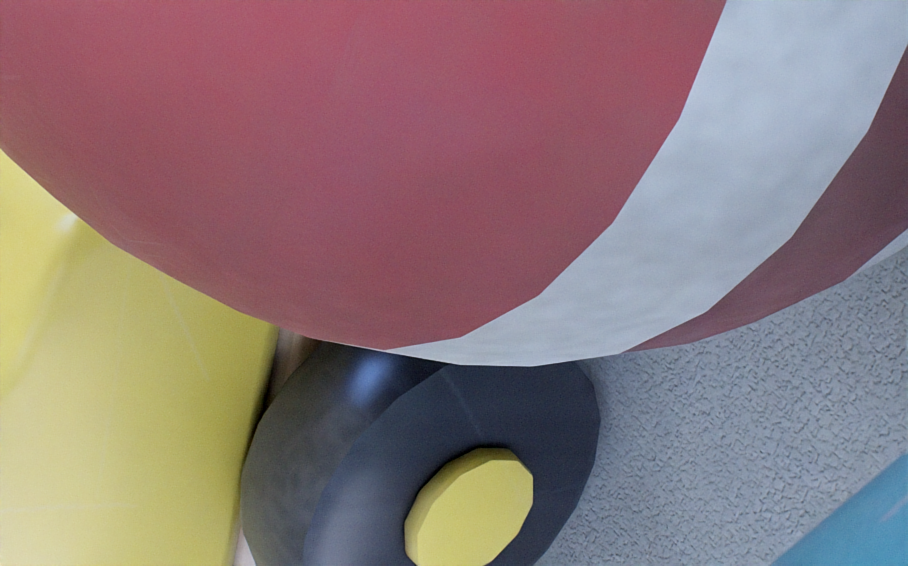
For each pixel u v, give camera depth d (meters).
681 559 0.223
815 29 0.120
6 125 0.139
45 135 0.135
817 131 0.125
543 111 0.120
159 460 0.213
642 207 0.126
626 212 0.126
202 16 0.120
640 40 0.118
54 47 0.127
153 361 0.206
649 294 0.134
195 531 0.221
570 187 0.124
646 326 0.140
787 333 0.207
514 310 0.135
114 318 0.201
